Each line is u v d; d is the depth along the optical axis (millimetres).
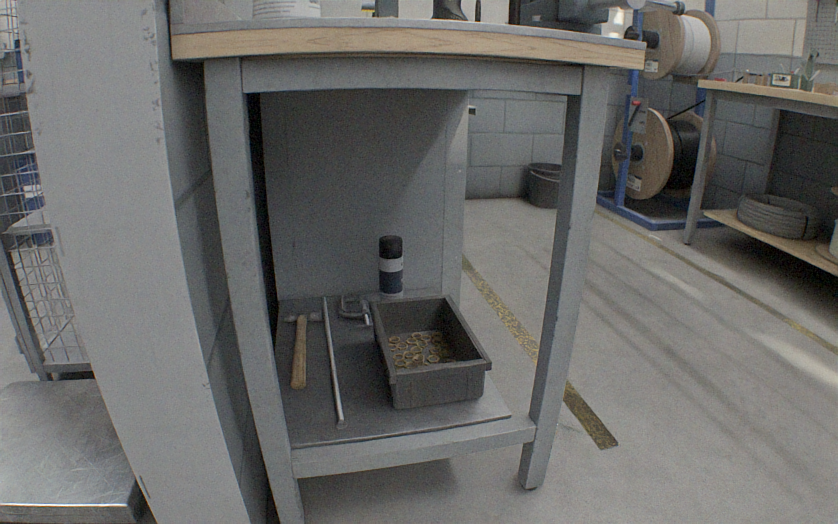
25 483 741
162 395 553
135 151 443
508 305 1740
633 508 870
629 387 1265
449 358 1048
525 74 603
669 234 2575
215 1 608
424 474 982
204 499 633
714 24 2410
